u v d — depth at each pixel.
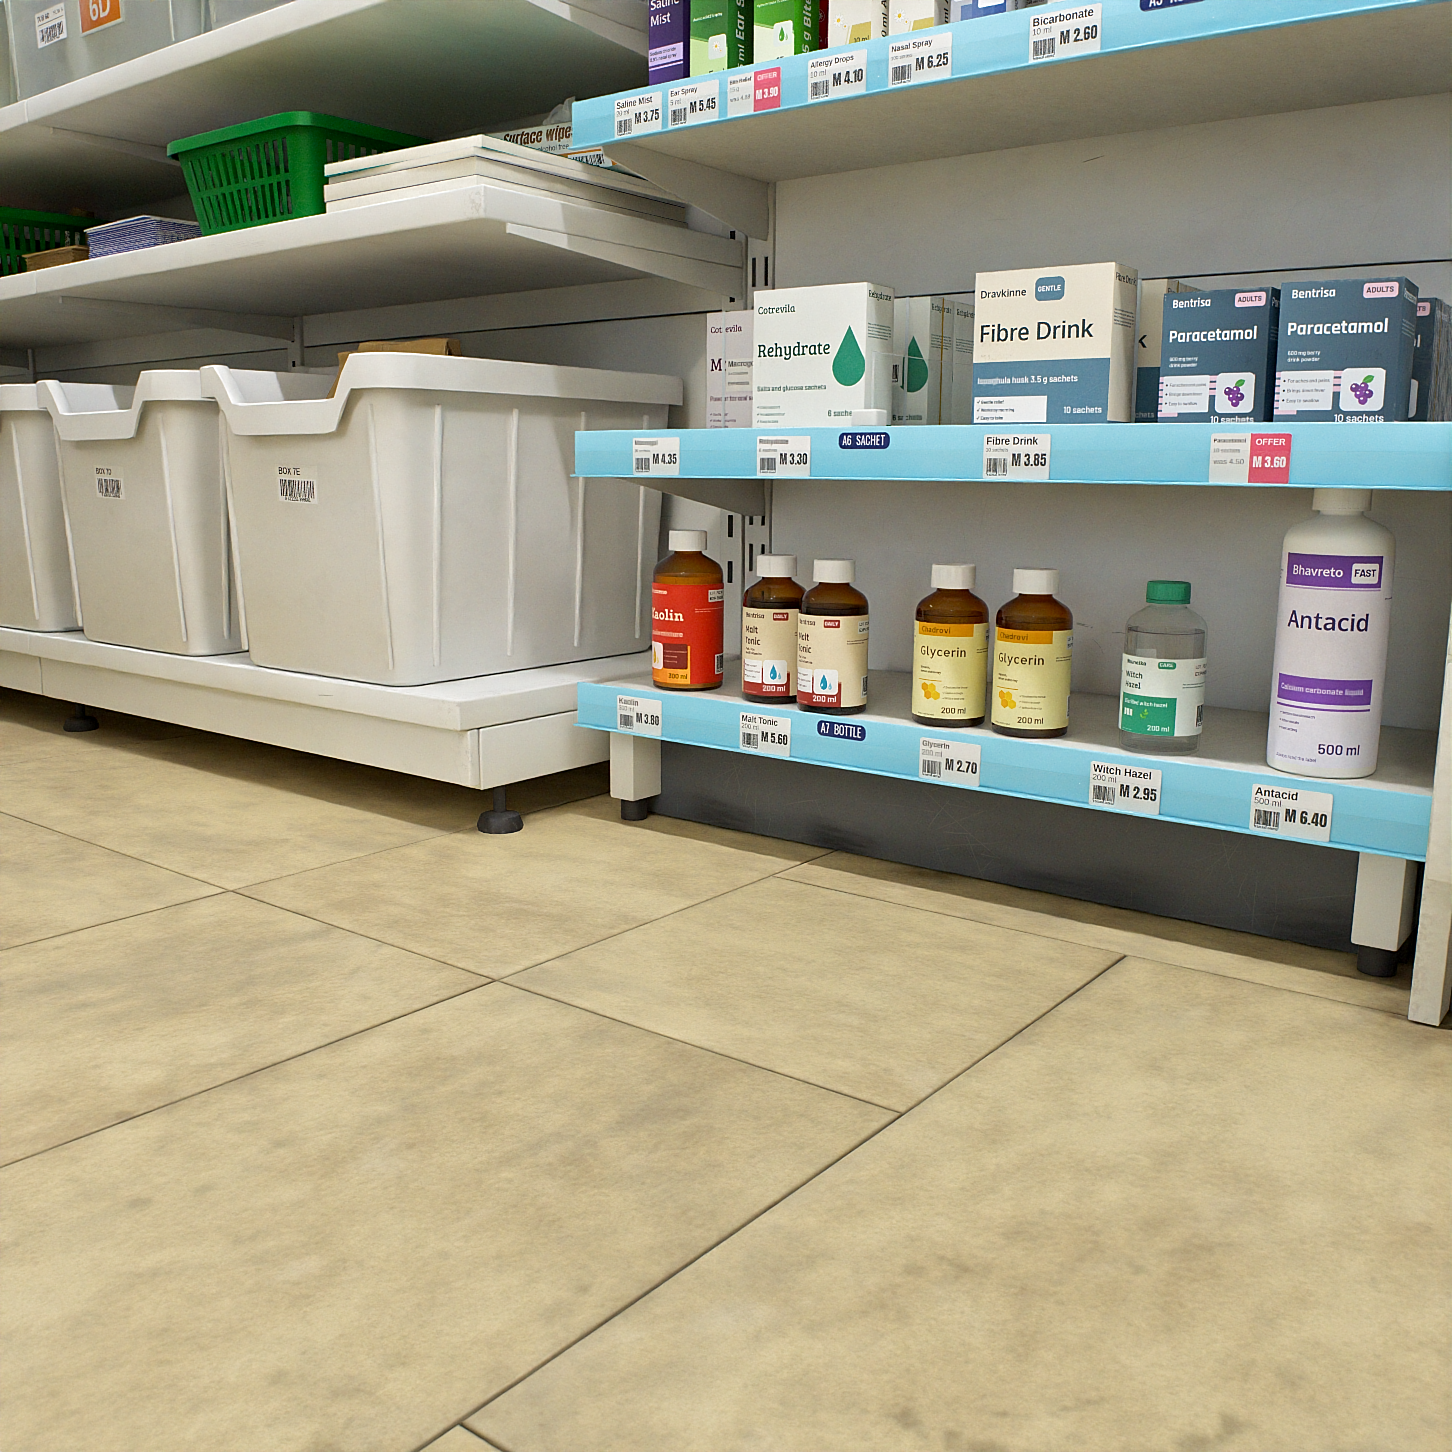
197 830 1.264
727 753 1.270
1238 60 0.964
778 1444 0.467
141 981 0.889
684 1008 0.856
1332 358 0.873
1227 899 1.001
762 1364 0.511
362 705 1.287
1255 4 0.843
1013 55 0.944
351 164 1.273
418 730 1.261
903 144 1.239
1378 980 0.905
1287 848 0.969
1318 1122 0.704
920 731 1.067
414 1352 0.515
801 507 1.449
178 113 1.572
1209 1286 0.560
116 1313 0.534
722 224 1.464
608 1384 0.498
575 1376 0.503
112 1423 0.471
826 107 1.114
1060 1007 0.860
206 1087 0.737
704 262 1.397
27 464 1.624
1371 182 1.072
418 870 1.145
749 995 0.878
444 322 1.747
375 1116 0.707
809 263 1.401
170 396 1.383
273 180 1.367
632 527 1.477
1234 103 1.077
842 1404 0.488
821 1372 0.506
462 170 1.193
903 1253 0.586
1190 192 1.160
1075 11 0.911
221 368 1.324
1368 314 0.857
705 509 1.532
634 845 1.228
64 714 1.856
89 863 1.154
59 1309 0.536
